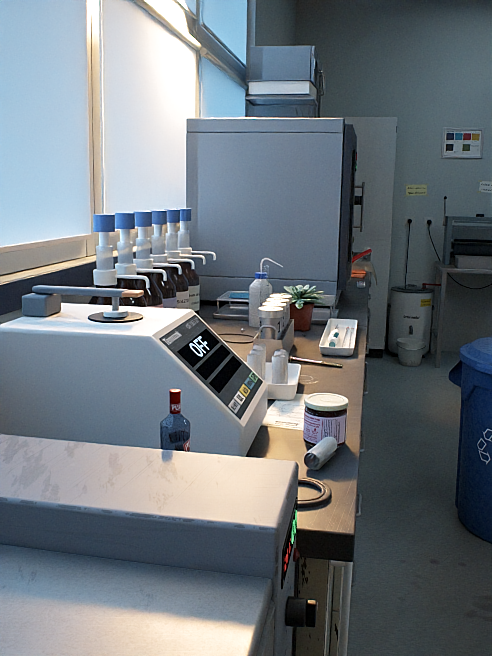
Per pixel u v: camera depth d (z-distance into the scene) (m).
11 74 1.337
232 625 0.552
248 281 2.368
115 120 1.895
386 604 2.147
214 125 2.283
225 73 3.186
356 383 1.464
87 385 1.001
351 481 0.962
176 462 0.768
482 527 2.542
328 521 0.842
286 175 2.273
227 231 2.347
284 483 0.718
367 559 2.420
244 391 1.078
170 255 1.962
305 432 1.093
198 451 0.990
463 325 5.668
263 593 0.598
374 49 5.366
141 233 1.713
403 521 2.710
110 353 0.984
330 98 5.502
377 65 5.386
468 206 5.474
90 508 0.654
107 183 1.866
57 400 1.015
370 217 5.193
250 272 2.361
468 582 2.274
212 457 0.785
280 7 4.569
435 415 4.038
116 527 0.650
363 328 2.067
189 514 0.644
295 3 5.346
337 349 1.698
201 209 2.348
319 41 5.429
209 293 2.402
